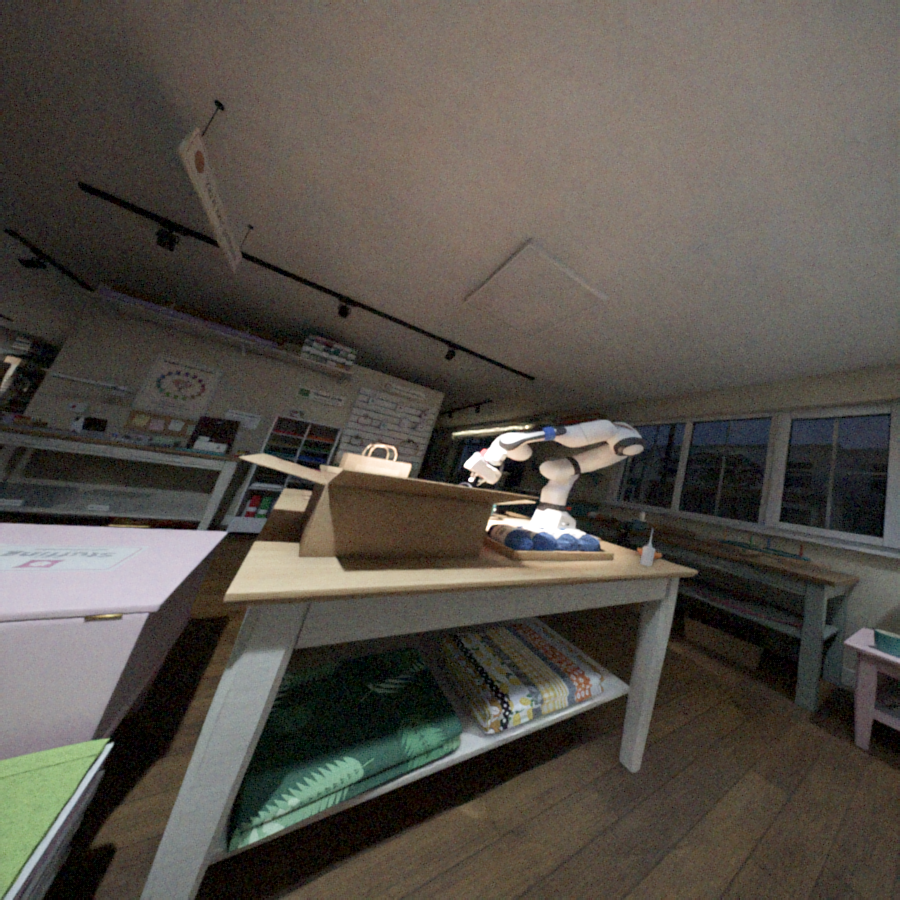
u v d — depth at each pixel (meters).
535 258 1.329
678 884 0.571
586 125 0.842
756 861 0.633
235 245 1.385
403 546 0.527
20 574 0.470
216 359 2.297
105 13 0.780
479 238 1.305
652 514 2.515
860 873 0.644
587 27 0.665
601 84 0.753
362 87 0.843
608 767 0.795
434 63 0.768
